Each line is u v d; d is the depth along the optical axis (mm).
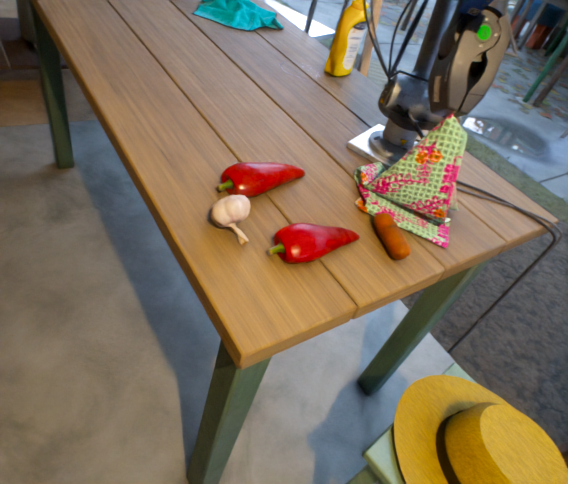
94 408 1085
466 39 540
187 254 522
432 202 648
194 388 1186
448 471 699
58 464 979
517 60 4938
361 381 1304
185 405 1146
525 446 678
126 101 746
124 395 1127
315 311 506
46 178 1647
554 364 1587
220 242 551
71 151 1676
